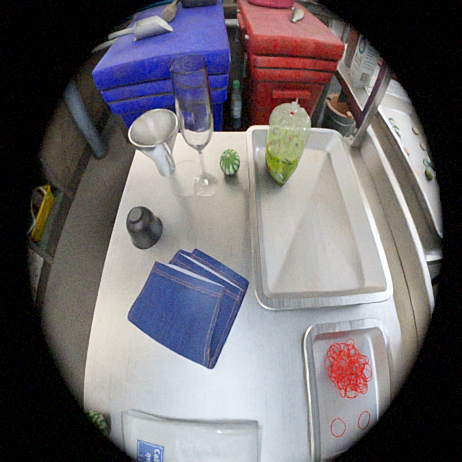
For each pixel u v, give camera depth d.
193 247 0.362
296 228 0.377
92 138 1.422
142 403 0.257
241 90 1.356
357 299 0.285
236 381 0.275
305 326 0.307
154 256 0.354
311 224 0.381
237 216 0.392
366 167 0.458
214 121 0.709
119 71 0.499
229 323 0.298
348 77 0.660
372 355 0.281
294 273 0.340
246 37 0.641
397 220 0.362
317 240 0.367
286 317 0.313
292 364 0.284
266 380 0.275
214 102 0.633
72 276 1.140
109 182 1.459
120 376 0.271
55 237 1.205
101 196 1.402
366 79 0.596
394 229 0.371
